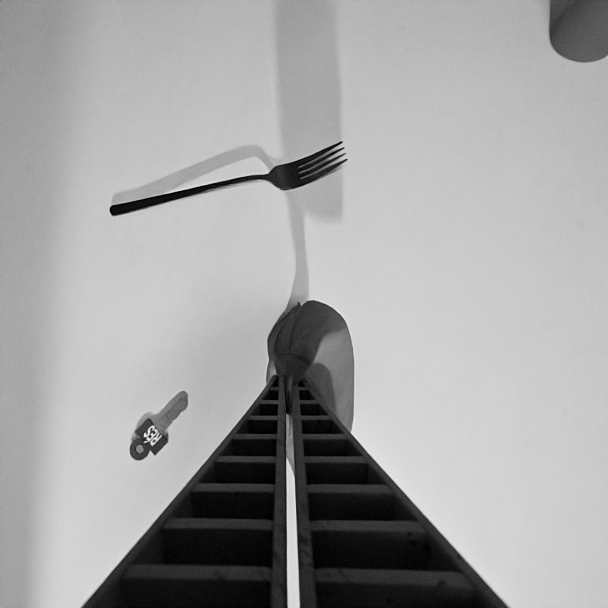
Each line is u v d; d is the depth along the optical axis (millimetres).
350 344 184
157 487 275
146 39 409
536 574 240
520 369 276
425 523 64
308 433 100
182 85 385
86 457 286
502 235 307
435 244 310
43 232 349
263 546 64
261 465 82
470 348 283
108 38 415
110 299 323
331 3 399
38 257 341
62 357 311
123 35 414
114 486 278
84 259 336
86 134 378
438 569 60
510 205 314
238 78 381
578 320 282
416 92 356
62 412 298
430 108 349
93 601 52
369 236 318
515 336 283
